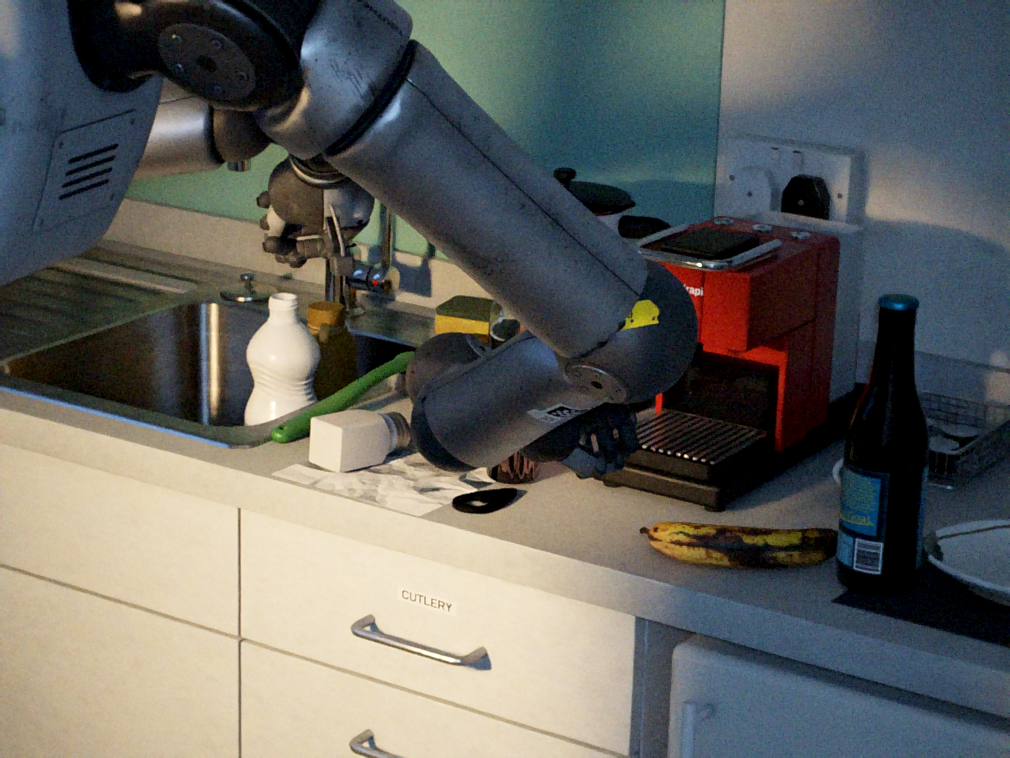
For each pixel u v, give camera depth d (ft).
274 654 8.106
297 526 7.921
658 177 9.074
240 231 10.169
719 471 7.631
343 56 4.970
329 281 9.519
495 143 5.218
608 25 9.038
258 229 10.114
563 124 9.244
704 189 8.981
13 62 4.909
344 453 7.849
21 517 8.608
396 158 5.109
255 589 8.085
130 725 8.555
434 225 5.237
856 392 8.318
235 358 9.725
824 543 7.222
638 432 7.846
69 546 8.511
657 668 7.454
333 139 5.044
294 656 8.075
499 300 5.403
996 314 8.489
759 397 8.083
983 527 7.335
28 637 8.732
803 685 7.009
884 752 6.907
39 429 8.339
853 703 6.929
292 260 7.241
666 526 7.252
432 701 7.786
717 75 8.842
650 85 9.002
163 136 6.623
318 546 7.892
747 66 8.787
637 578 7.145
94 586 8.491
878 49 8.497
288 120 5.034
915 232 8.583
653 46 8.957
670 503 7.723
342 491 7.738
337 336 9.111
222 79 5.008
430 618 7.710
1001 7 8.221
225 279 10.018
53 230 5.238
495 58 9.340
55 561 8.567
